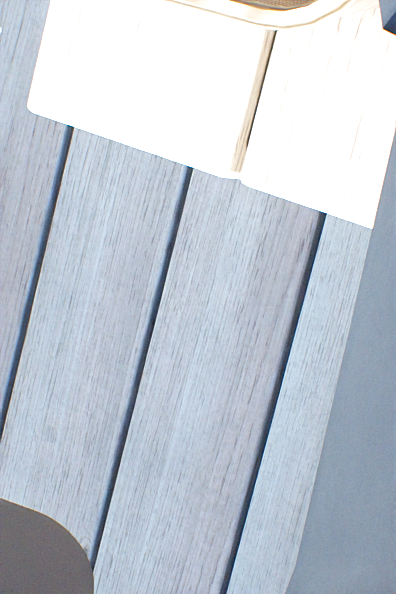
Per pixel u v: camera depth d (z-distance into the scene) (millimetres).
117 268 1349
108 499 1363
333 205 700
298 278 1247
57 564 121
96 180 1362
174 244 1327
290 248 1251
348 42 696
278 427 1257
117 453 1354
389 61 684
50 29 793
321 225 1244
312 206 708
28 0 1404
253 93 731
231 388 1283
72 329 1378
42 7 1395
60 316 1385
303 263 1244
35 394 1402
